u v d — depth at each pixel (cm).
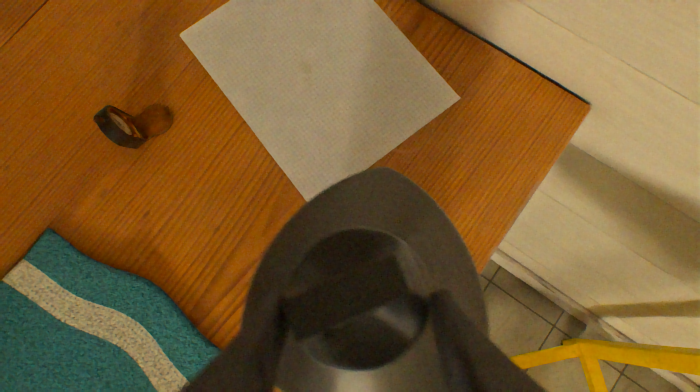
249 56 61.9
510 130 58.5
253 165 58.5
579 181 76.7
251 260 55.9
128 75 61.8
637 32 46.4
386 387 14.4
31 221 57.8
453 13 61.4
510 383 9.0
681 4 41.3
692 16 41.6
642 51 47.9
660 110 53.2
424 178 57.5
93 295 54.9
